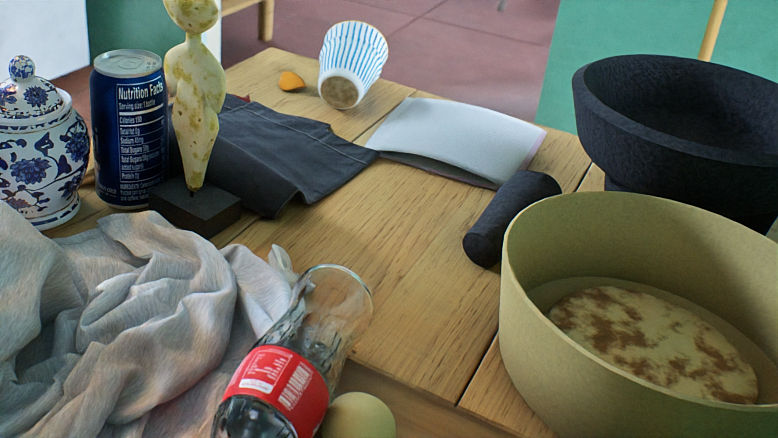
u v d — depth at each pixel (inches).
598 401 16.01
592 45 69.81
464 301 21.56
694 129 26.91
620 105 27.19
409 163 28.29
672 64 27.38
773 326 19.80
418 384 18.67
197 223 23.10
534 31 131.78
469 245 22.88
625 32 67.96
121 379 16.78
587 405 16.28
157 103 23.32
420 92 34.38
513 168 27.76
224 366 18.41
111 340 18.90
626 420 15.75
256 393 14.87
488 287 22.19
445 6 141.65
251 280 20.23
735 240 20.68
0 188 22.03
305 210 25.11
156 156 24.02
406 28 129.21
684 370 18.66
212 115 22.30
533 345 17.20
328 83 31.42
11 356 17.76
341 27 33.28
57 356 17.98
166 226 23.06
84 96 97.47
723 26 63.79
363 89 31.50
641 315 20.41
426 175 27.70
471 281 22.38
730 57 64.29
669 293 22.05
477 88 107.93
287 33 123.30
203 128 22.25
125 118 22.94
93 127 23.66
